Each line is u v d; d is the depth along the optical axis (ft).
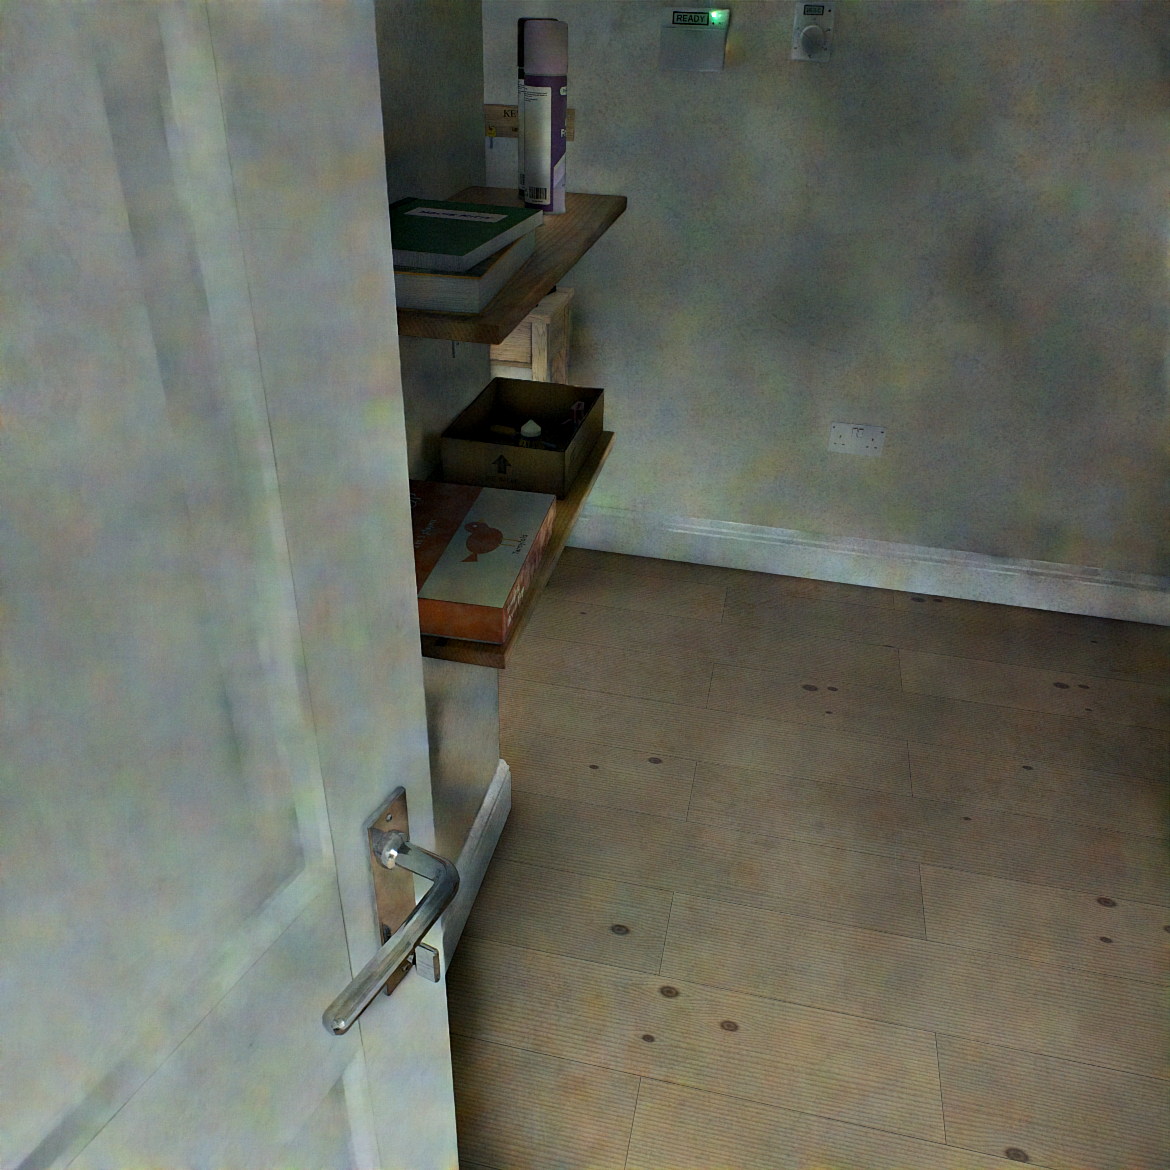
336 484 1.692
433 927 2.526
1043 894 6.283
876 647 8.590
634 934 5.938
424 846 2.359
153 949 1.591
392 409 1.784
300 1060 2.087
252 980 1.848
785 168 7.808
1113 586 8.930
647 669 8.228
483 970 5.695
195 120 1.266
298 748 1.824
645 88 7.735
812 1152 4.855
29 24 1.038
